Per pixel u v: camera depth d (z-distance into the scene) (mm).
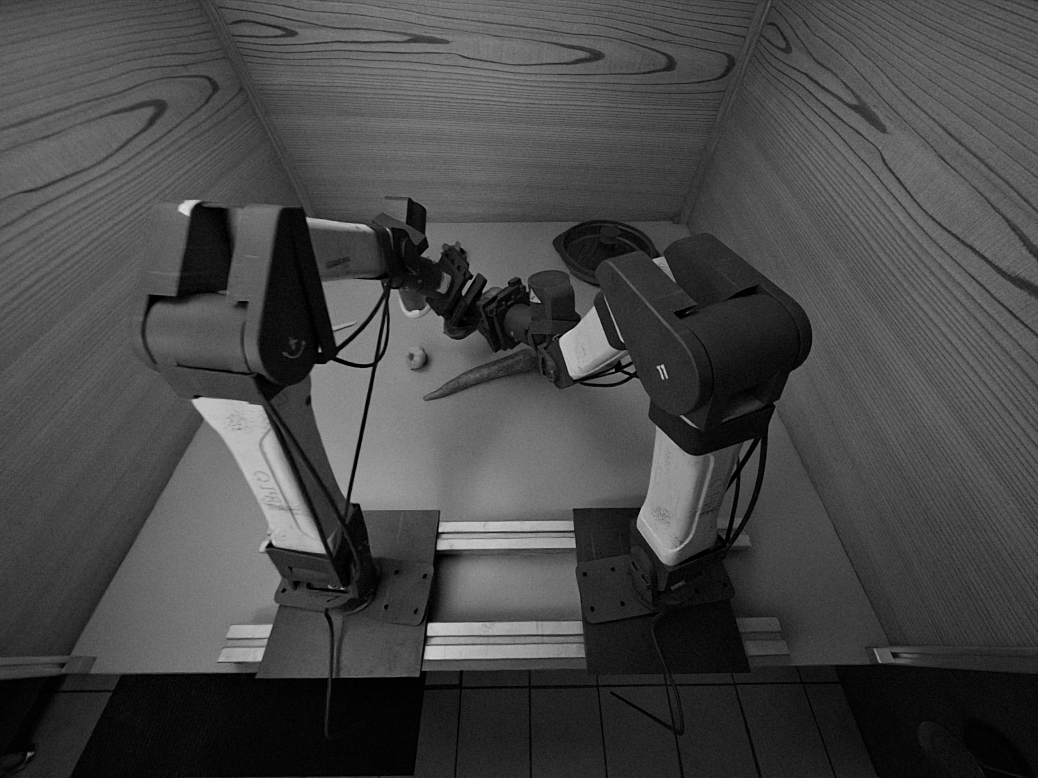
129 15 563
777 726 1105
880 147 492
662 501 340
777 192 690
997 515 374
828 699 1141
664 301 231
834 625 497
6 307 425
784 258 674
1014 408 361
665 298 233
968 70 394
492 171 960
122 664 474
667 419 271
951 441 414
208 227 254
